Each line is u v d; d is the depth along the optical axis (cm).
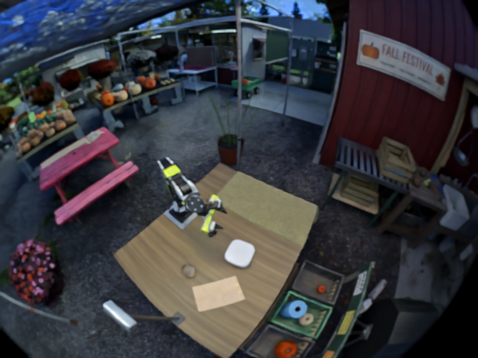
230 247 85.6
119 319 20.0
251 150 312.1
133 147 341.6
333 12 223.8
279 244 89.5
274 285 68.6
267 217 106.7
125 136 383.0
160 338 80.4
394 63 118.3
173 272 78.5
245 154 303.1
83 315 79.0
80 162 191.8
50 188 234.4
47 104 232.7
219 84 664.8
